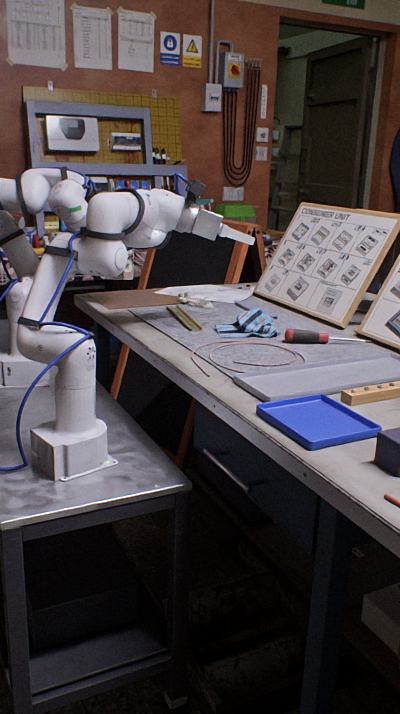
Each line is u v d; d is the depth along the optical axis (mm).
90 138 3441
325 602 990
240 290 2055
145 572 1965
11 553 1122
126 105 3587
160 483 1243
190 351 1408
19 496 1180
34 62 3335
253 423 1041
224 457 1248
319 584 999
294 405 1109
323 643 1012
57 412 1263
